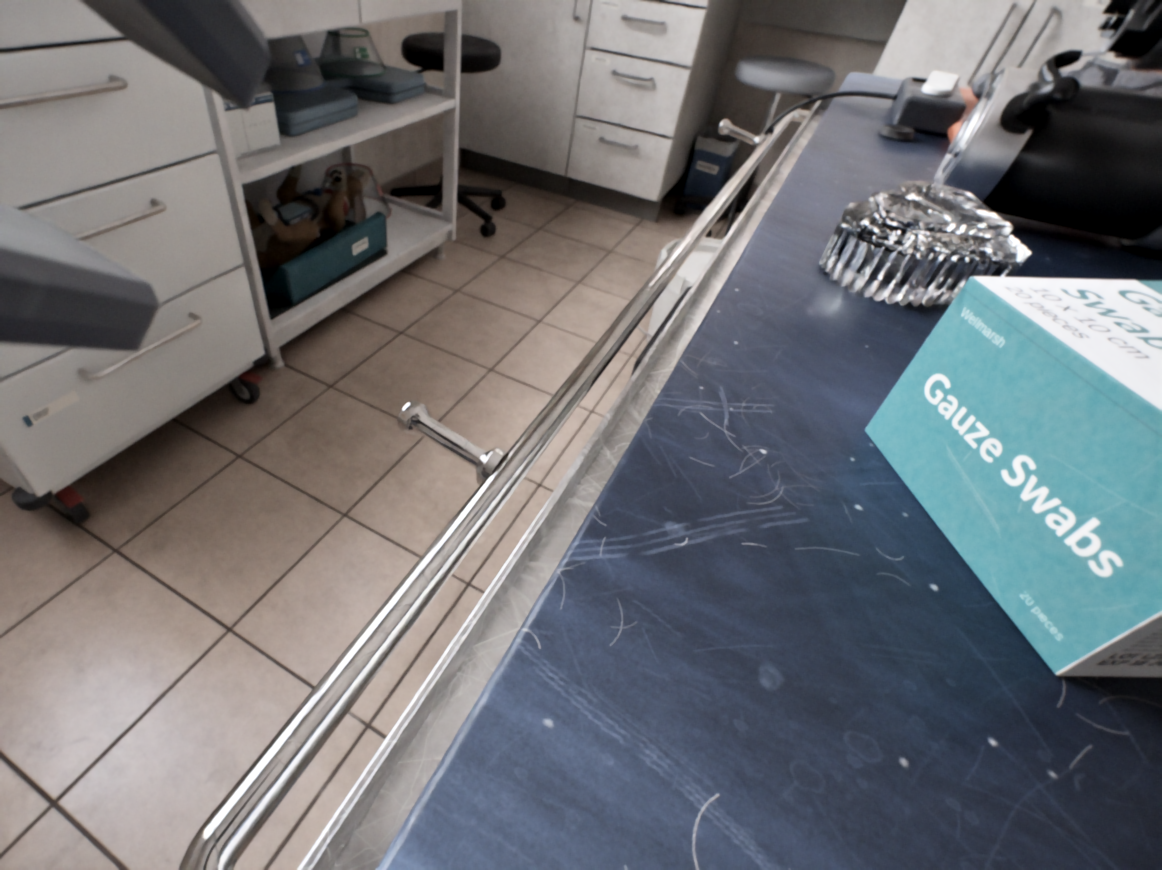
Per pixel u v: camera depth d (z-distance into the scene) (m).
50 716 0.872
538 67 2.196
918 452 0.236
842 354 0.313
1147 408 0.163
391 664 0.967
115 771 0.826
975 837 0.151
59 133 0.818
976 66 1.607
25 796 0.799
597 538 0.211
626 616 0.189
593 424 1.441
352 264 1.644
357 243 1.629
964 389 0.216
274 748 0.193
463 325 1.717
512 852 0.141
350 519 1.178
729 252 0.535
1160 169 0.399
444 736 0.214
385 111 1.547
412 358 1.581
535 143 2.367
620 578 0.200
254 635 0.985
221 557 1.089
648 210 2.361
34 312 0.061
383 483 1.251
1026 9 1.537
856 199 0.491
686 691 0.173
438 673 0.211
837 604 0.198
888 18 2.051
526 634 0.182
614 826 0.146
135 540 1.102
